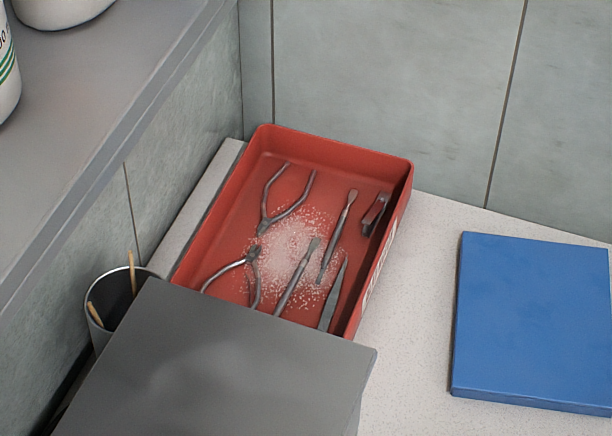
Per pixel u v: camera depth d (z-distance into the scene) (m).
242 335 0.712
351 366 0.696
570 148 1.039
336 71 1.082
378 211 1.041
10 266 0.437
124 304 0.923
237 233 1.038
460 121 1.067
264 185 1.083
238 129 1.178
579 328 0.948
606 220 1.088
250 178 1.088
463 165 1.108
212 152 1.116
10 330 0.792
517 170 1.085
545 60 0.976
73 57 0.551
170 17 0.575
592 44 0.945
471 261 1.000
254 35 1.089
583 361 0.924
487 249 1.011
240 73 1.133
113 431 0.661
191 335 0.711
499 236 1.022
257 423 0.666
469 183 1.124
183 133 1.021
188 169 1.061
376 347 0.951
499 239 1.019
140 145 0.930
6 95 0.509
